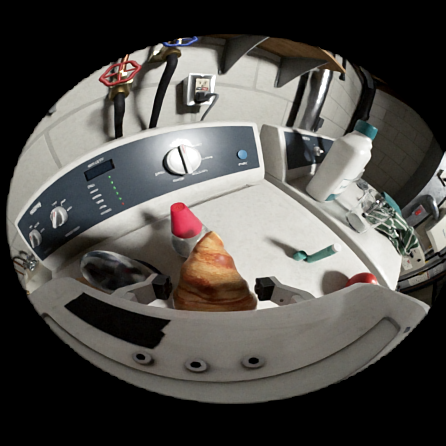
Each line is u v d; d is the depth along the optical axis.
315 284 0.158
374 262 0.203
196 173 0.242
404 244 0.203
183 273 0.082
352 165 0.191
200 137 0.208
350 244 0.257
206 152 0.231
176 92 0.166
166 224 0.206
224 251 0.096
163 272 0.155
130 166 0.167
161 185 0.215
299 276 0.167
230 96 0.241
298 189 0.344
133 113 0.162
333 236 0.248
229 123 0.220
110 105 0.100
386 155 0.594
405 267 0.386
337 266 0.178
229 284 0.079
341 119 0.572
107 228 0.185
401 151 0.395
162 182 0.214
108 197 0.165
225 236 0.203
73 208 0.125
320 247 0.202
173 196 0.239
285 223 0.230
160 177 0.207
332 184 0.255
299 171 0.372
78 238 0.146
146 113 0.184
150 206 0.222
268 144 0.309
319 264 0.181
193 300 0.071
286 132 0.268
